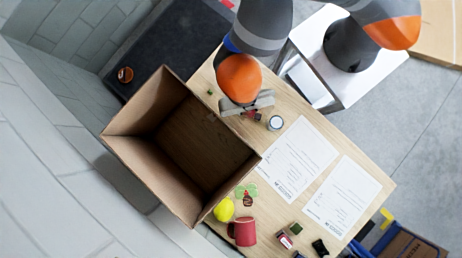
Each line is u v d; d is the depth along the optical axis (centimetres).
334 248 108.7
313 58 110.5
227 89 79.3
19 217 42.9
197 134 113.0
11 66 91.9
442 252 137.1
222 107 98.7
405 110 194.2
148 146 101.3
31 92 89.3
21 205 45.6
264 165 110.9
